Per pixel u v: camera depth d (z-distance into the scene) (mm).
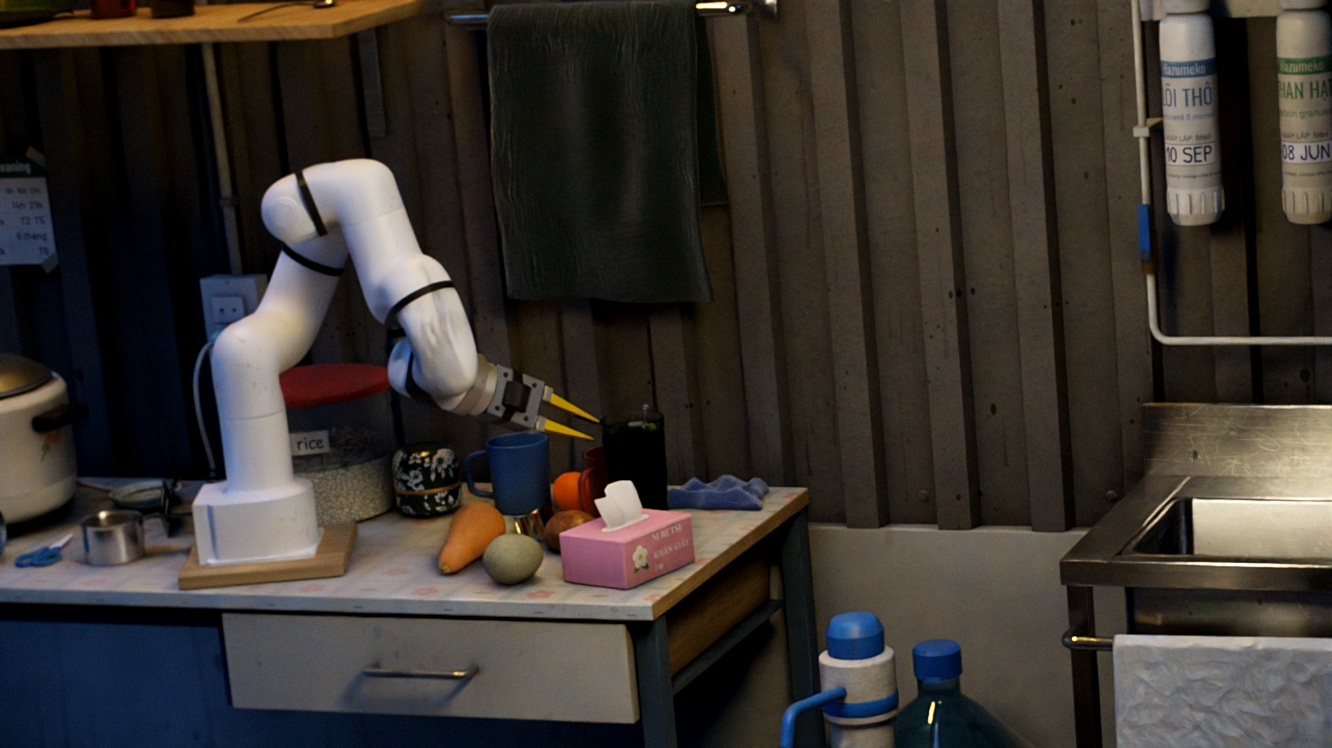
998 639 4328
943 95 4168
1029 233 4173
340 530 4218
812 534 4375
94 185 4615
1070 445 4250
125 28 4242
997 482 4297
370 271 3984
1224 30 4028
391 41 4392
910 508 4345
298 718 4705
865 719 3883
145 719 4789
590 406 4432
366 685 4014
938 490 4302
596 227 4246
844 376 4303
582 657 3909
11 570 4216
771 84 4256
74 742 4839
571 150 4231
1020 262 4187
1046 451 4240
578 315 4403
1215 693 3742
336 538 4181
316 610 4005
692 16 4136
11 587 4140
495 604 3923
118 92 4540
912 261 4256
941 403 4270
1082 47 4113
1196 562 3787
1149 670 3763
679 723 4511
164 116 4552
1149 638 3762
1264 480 4116
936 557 4327
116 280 4643
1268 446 4121
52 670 4819
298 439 4270
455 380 3971
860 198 4247
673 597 3920
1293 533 4028
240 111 4508
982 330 4250
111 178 4603
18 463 4343
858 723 3884
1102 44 4081
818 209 4280
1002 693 4346
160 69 4535
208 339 4550
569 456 4486
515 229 4283
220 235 4546
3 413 4320
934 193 4200
